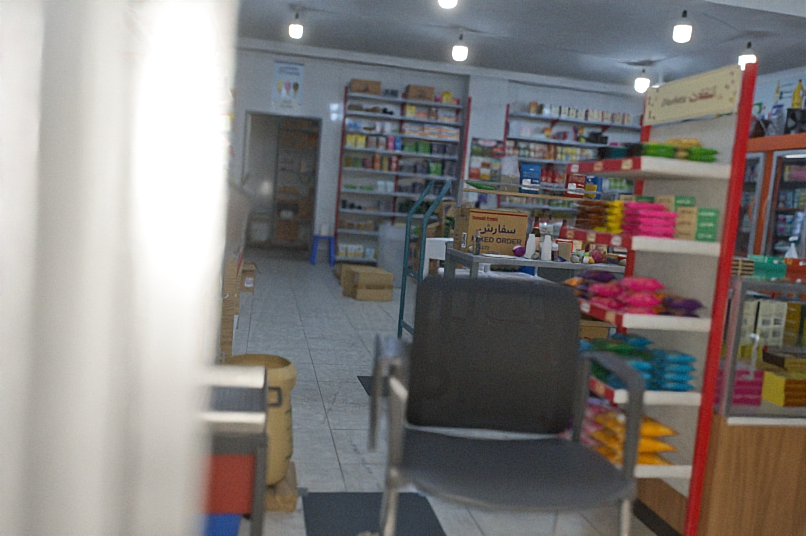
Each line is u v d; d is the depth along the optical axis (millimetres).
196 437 469
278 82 10206
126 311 1570
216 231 1734
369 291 7172
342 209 10269
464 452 1696
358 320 5988
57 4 277
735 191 1992
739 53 8234
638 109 11297
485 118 10507
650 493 2364
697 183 2191
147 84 434
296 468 2680
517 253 3891
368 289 7167
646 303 2044
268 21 8629
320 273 9246
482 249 3929
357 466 2753
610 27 7583
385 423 3307
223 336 4124
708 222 2037
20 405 264
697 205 2184
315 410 3414
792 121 8010
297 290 7484
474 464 1601
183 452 467
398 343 1697
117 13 350
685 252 2012
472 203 10617
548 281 4655
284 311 6121
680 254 2256
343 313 6282
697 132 2208
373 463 2797
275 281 8063
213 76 445
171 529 471
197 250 454
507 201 10743
